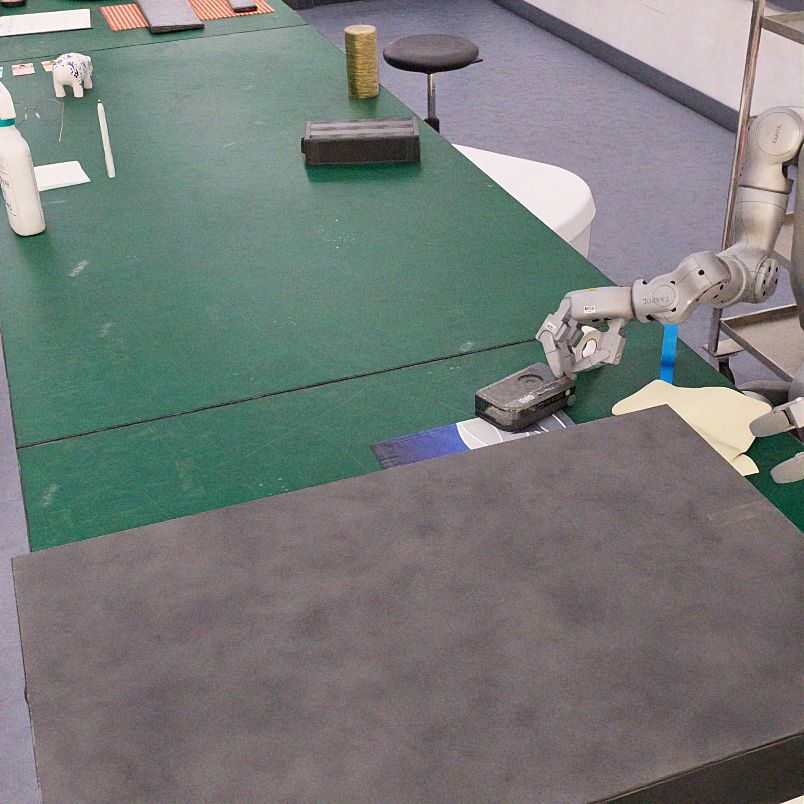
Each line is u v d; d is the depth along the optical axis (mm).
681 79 4884
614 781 685
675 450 971
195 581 846
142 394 1518
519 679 756
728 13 4477
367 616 810
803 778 743
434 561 858
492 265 1817
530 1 6076
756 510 899
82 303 1744
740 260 1446
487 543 874
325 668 769
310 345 1617
